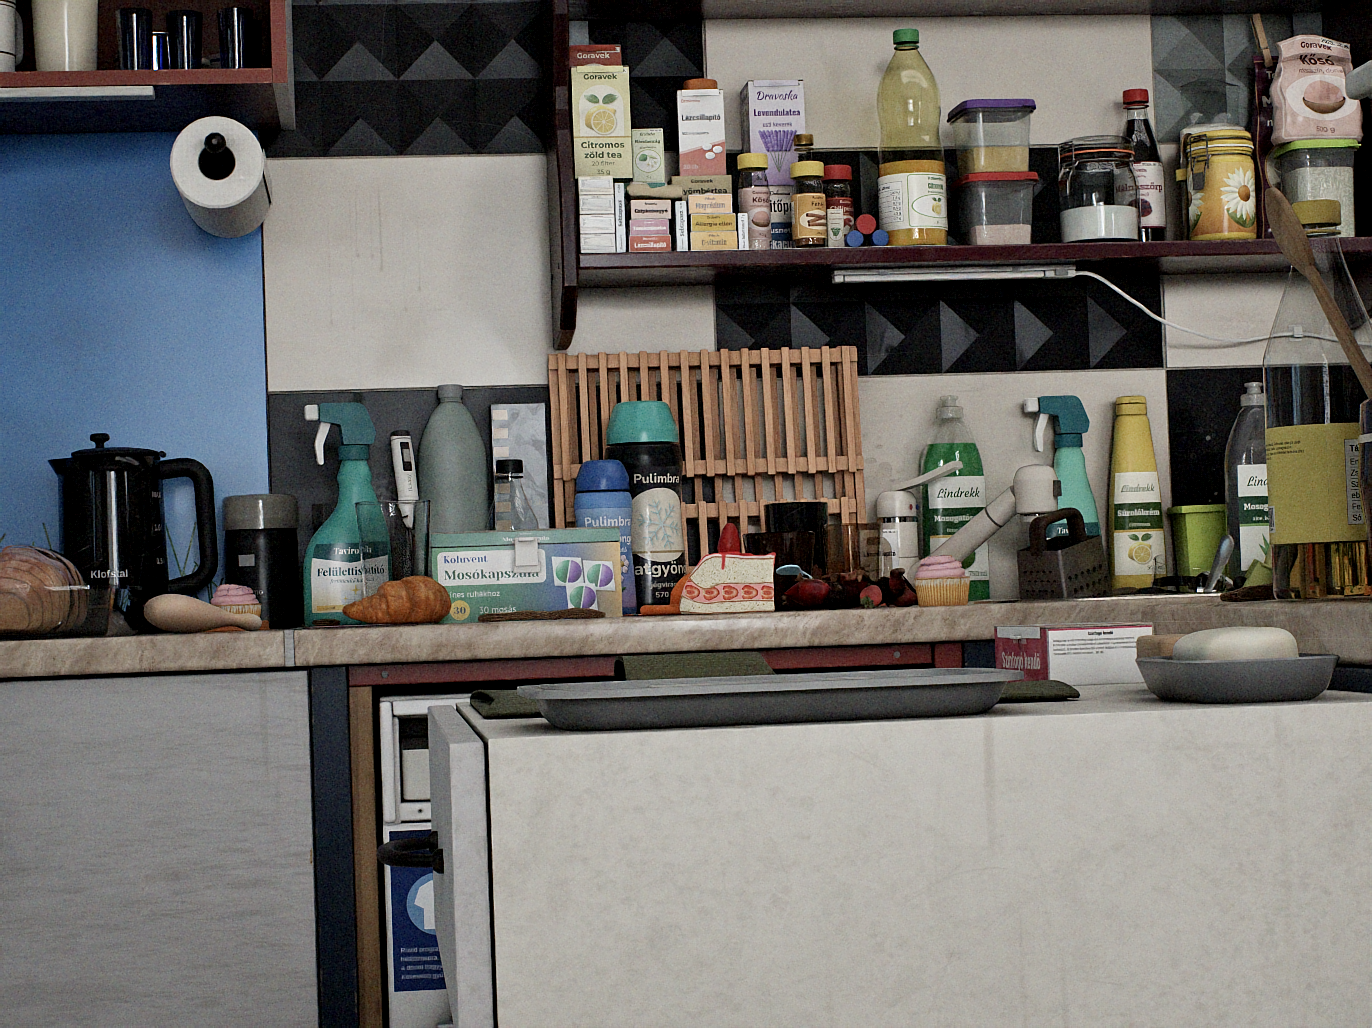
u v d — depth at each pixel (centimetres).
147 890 282.8
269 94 320.8
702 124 338.9
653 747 137.2
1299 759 141.0
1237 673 144.0
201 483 331.1
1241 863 140.4
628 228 332.7
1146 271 352.3
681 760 137.3
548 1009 136.1
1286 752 140.9
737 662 179.0
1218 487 357.3
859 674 153.5
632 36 351.2
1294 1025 140.4
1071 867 139.4
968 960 138.6
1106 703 150.9
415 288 346.2
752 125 343.7
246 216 325.6
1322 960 140.7
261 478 343.0
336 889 285.2
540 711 147.7
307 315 344.5
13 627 287.9
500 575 309.7
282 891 284.4
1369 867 141.2
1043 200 356.3
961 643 294.3
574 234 327.9
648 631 287.9
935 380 353.5
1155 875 139.9
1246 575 329.6
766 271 337.3
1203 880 140.2
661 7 343.3
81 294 341.3
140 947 282.5
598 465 324.5
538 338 347.7
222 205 313.3
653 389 348.0
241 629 307.0
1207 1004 140.0
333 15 346.8
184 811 283.5
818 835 138.0
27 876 281.5
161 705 283.7
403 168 346.6
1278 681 144.4
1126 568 350.0
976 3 347.7
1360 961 141.0
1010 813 139.2
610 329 348.8
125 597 324.4
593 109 332.9
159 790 283.3
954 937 138.6
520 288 347.7
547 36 339.3
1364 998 140.9
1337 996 140.8
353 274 345.3
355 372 344.9
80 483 325.4
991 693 142.3
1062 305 356.3
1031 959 139.0
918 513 352.5
